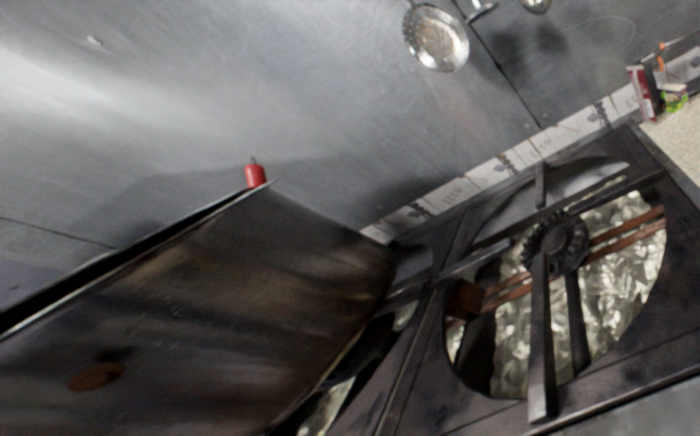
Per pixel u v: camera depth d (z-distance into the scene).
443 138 0.665
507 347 0.496
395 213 0.784
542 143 0.749
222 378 0.311
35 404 0.230
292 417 0.623
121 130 0.500
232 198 0.390
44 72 0.428
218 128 0.536
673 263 0.319
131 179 0.557
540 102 0.665
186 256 0.302
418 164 0.696
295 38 0.475
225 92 0.501
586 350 0.374
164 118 0.504
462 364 0.518
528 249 0.501
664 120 0.570
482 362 0.501
